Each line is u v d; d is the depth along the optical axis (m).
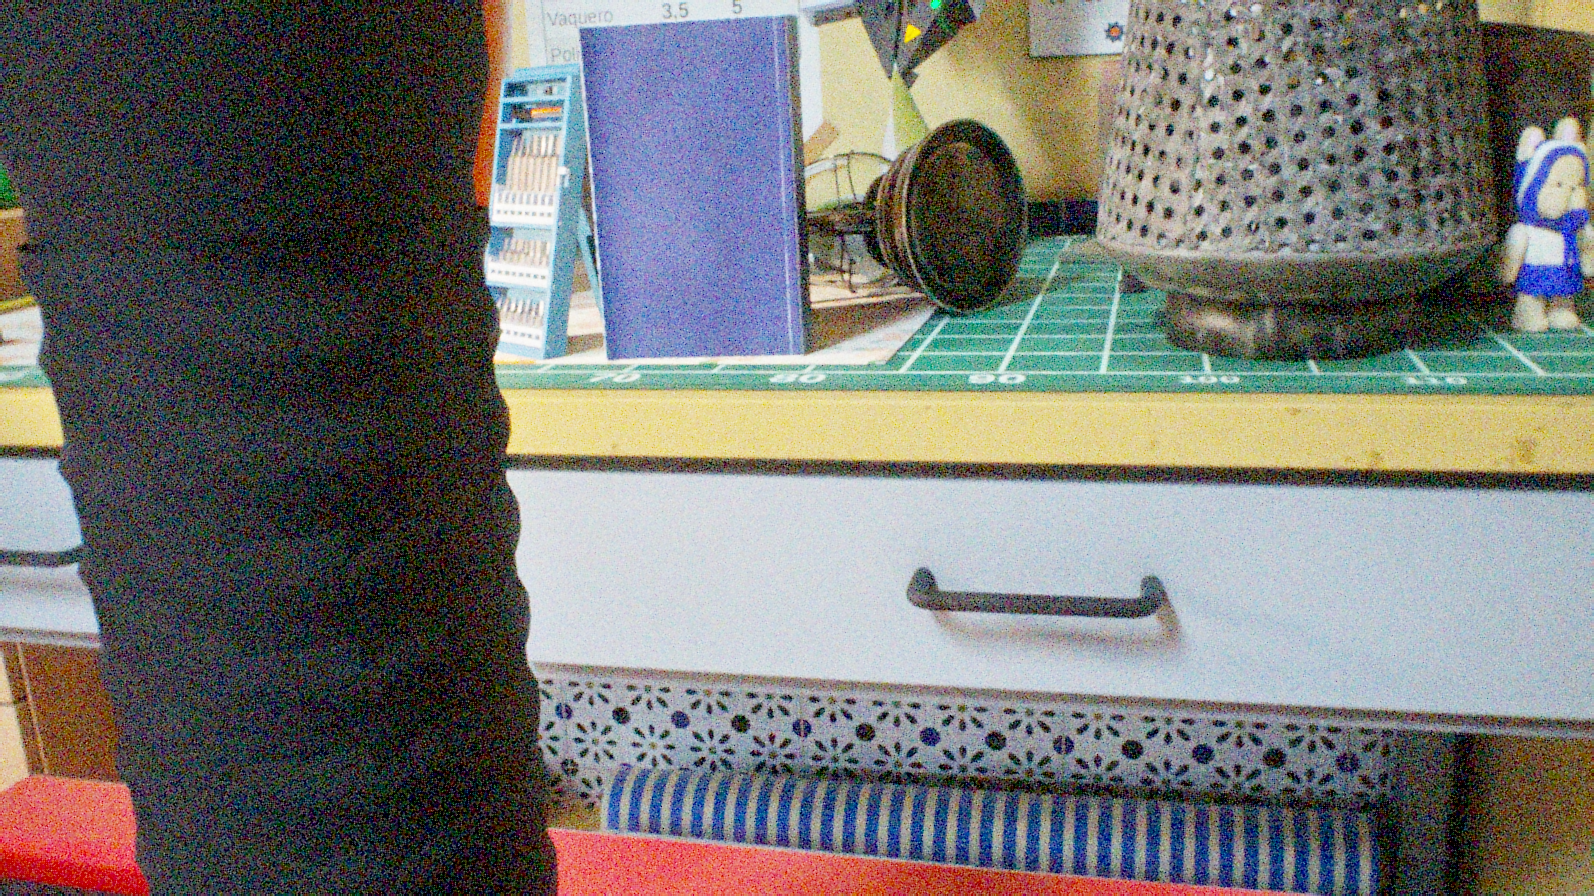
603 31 0.719
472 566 0.104
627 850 0.199
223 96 0.085
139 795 0.102
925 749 1.477
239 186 0.088
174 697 0.097
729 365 0.744
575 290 1.056
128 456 0.093
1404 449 0.604
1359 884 1.228
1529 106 0.746
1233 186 0.642
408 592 0.099
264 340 0.090
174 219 0.088
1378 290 0.653
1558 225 0.711
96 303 0.090
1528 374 0.630
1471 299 0.806
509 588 0.110
